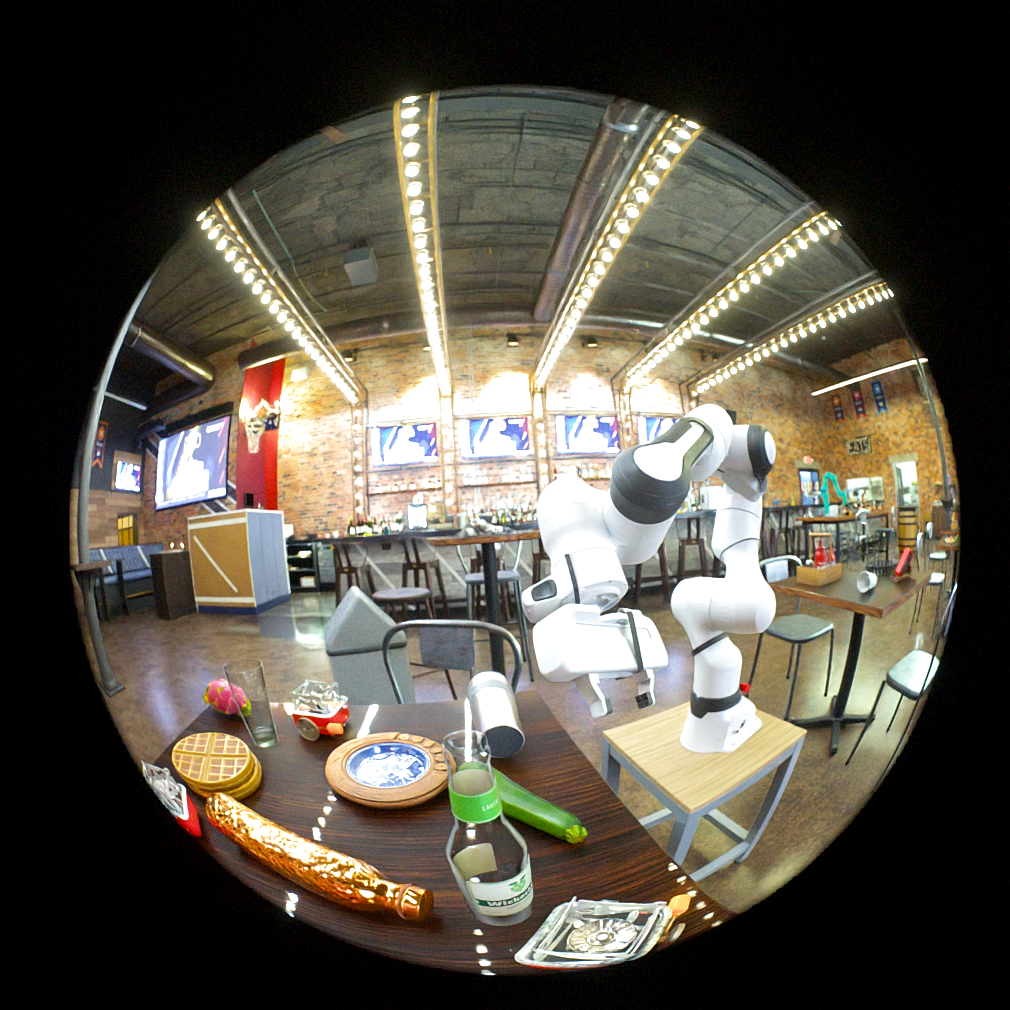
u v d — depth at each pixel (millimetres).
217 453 5990
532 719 638
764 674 2005
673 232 4253
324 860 188
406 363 7786
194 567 4631
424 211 3814
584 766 470
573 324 4841
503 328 8007
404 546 4214
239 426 6135
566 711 2080
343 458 7675
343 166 2295
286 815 303
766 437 636
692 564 5344
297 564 7519
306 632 3990
